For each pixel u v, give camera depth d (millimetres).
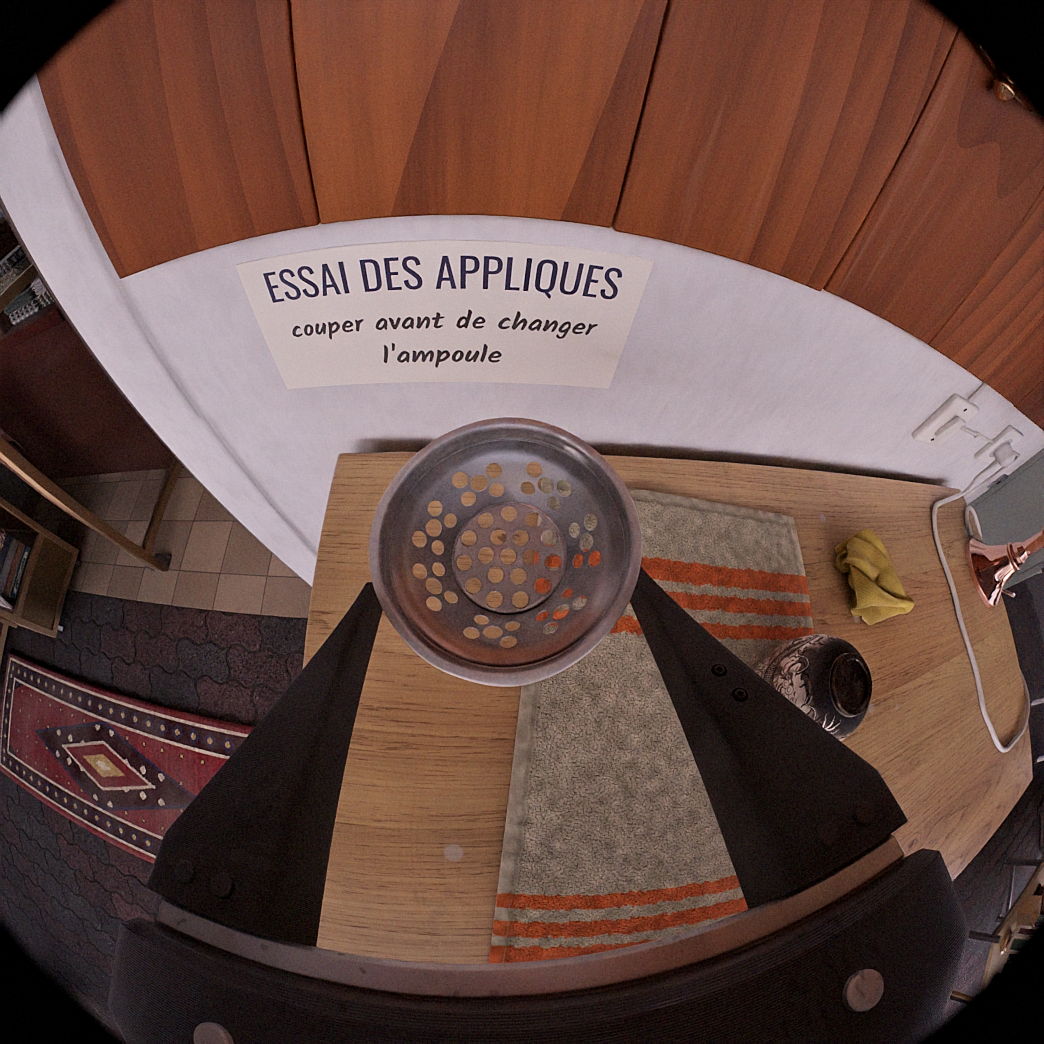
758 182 115
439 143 108
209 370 218
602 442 333
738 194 123
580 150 113
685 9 53
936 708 222
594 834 180
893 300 154
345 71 73
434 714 211
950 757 195
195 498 1181
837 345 220
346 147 103
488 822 183
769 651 242
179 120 65
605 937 145
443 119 99
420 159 113
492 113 98
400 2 52
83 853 468
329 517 263
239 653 964
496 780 196
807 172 104
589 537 272
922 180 82
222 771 52
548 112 99
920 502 349
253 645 983
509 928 147
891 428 302
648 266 184
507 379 262
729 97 83
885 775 195
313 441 306
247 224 122
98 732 711
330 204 124
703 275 187
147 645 906
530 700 217
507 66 81
